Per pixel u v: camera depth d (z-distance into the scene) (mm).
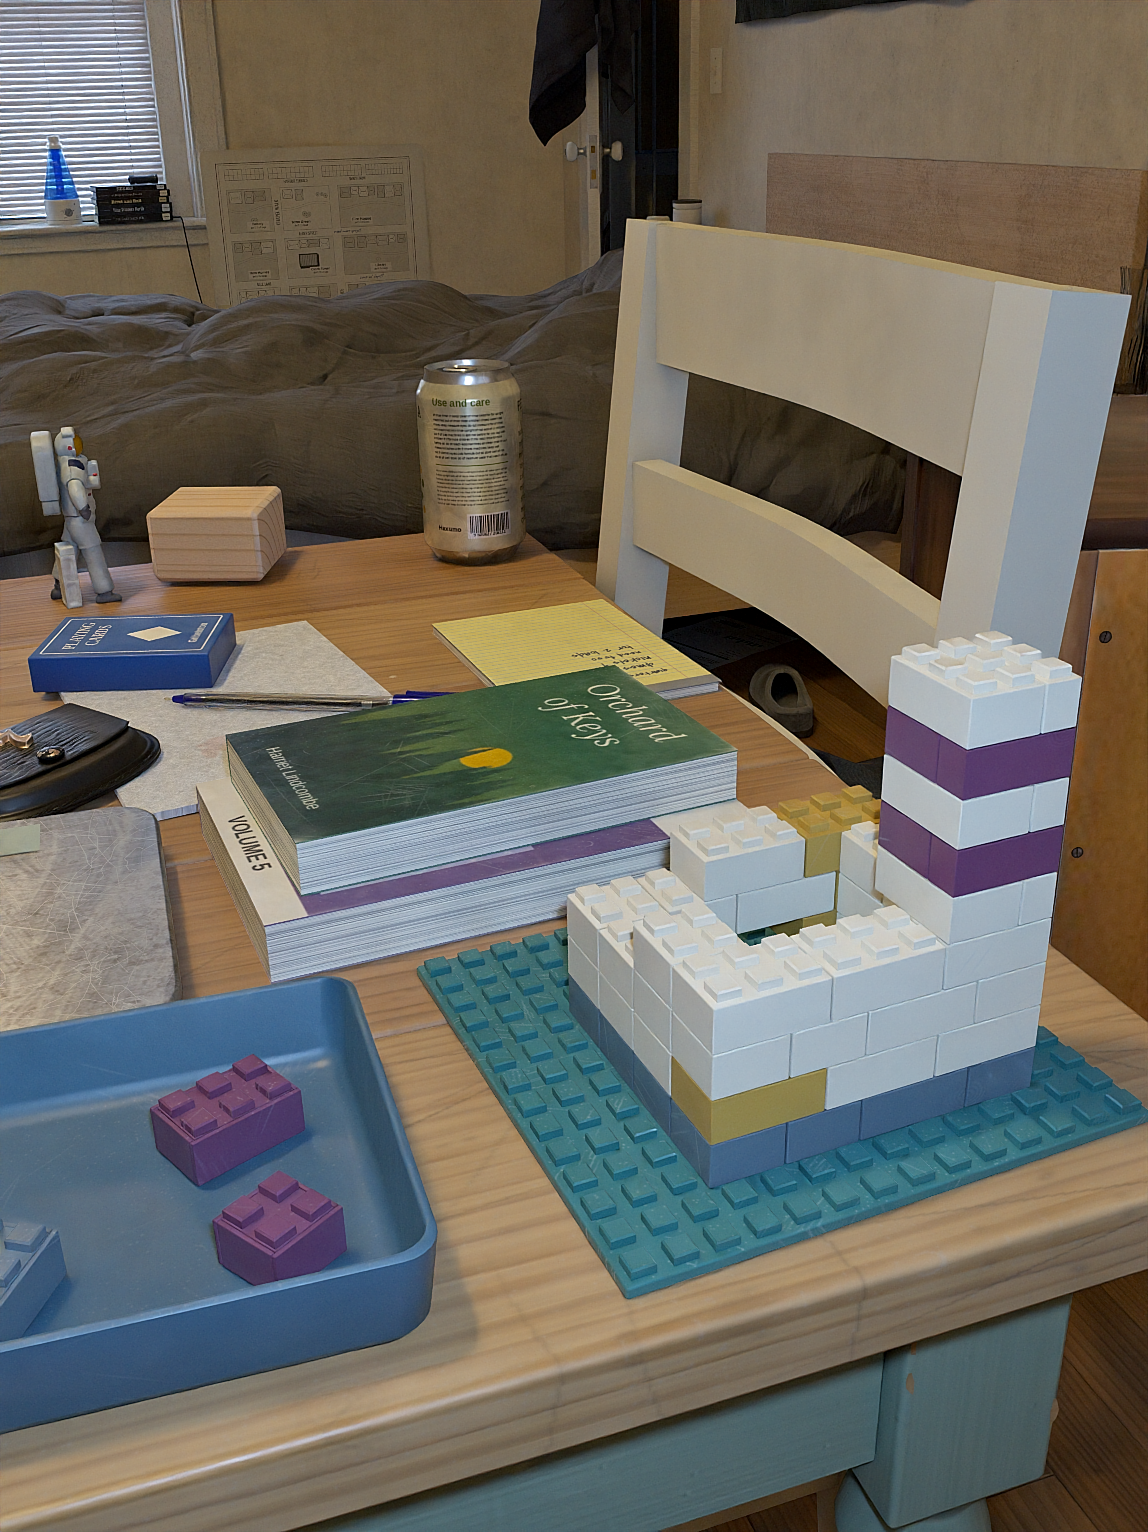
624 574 910
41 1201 403
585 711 611
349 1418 337
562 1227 394
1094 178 2607
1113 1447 1208
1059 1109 429
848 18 3371
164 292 4980
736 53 3906
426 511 962
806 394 731
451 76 5024
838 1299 372
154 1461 327
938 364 601
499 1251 386
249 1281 371
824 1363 380
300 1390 345
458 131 5099
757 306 758
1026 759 389
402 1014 489
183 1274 376
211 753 680
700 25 4078
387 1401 342
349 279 5127
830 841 468
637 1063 433
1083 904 926
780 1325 369
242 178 4883
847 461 2466
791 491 2428
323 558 989
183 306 3136
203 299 5030
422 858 531
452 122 5081
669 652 787
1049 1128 418
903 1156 411
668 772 562
